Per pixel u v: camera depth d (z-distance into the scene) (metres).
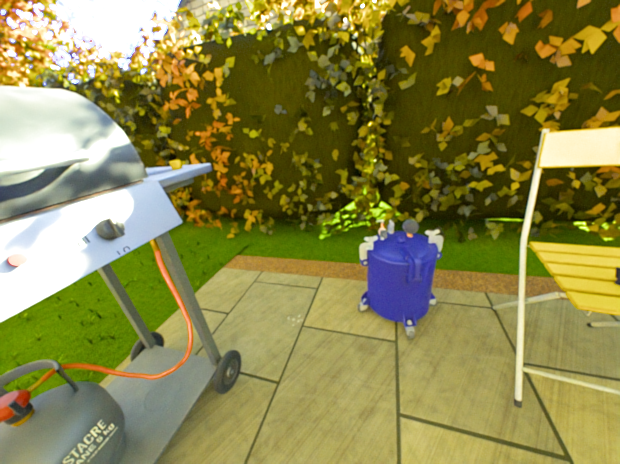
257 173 2.104
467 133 1.535
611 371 0.862
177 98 2.053
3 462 0.511
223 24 1.547
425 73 1.470
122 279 1.875
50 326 1.469
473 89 1.425
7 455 0.517
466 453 0.710
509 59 1.311
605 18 1.151
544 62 1.273
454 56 1.384
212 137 2.081
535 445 0.708
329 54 1.483
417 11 1.362
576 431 0.724
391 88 1.596
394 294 1.045
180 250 2.225
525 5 1.128
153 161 2.489
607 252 0.752
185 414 0.792
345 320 1.226
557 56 1.186
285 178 2.072
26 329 1.471
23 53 7.398
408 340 1.077
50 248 0.414
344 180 1.823
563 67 1.264
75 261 0.441
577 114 1.333
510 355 0.959
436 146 1.627
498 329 1.071
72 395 0.632
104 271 0.873
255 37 1.693
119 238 0.512
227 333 1.243
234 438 0.817
